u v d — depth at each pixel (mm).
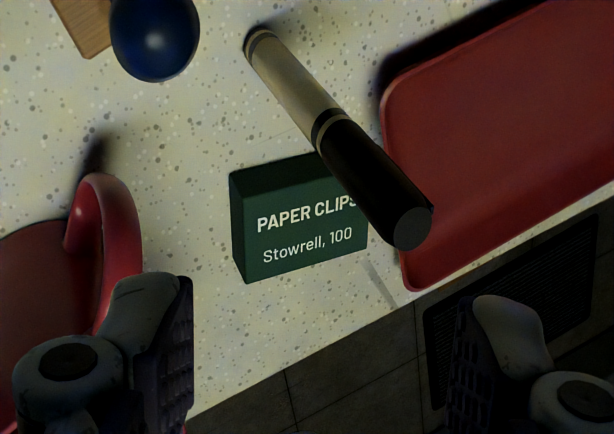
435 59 324
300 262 347
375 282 409
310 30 315
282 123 332
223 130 320
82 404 87
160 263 340
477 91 368
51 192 300
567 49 381
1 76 269
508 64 368
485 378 99
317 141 240
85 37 258
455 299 1930
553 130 406
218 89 310
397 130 356
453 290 1919
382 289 415
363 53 332
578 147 422
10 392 235
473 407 104
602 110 415
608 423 88
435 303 1913
